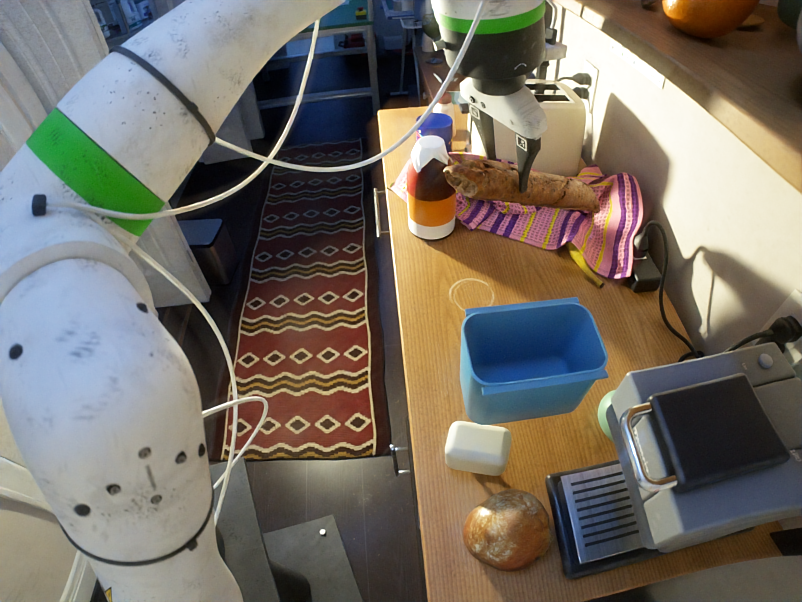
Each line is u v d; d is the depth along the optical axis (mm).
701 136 588
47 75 1084
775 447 251
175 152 287
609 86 857
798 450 262
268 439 1512
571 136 823
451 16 335
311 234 2237
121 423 151
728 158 534
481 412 427
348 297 1938
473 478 534
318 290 1979
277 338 1816
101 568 203
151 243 1672
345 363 1716
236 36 286
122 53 251
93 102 240
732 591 548
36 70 1066
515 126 431
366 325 1829
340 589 1154
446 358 658
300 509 1347
